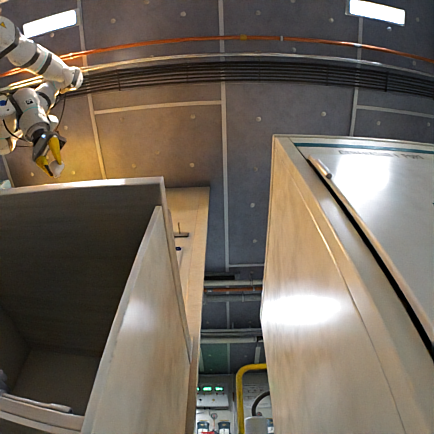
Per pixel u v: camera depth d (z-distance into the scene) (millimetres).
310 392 416
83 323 706
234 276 2248
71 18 1226
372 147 656
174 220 1512
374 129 1621
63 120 1594
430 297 222
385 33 1290
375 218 343
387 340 209
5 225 537
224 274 2238
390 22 1235
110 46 1371
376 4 1186
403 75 1402
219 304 2448
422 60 1349
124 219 529
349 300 294
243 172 1802
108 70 1445
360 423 233
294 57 1348
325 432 326
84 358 791
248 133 1666
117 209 517
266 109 1585
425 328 202
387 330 214
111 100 1545
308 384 431
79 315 688
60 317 697
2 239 558
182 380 648
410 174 473
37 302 669
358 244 321
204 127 1647
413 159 550
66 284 626
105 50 1304
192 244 1326
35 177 1800
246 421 915
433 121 1557
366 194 401
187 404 690
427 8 1159
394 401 185
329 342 350
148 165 1775
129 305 318
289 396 564
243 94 1540
